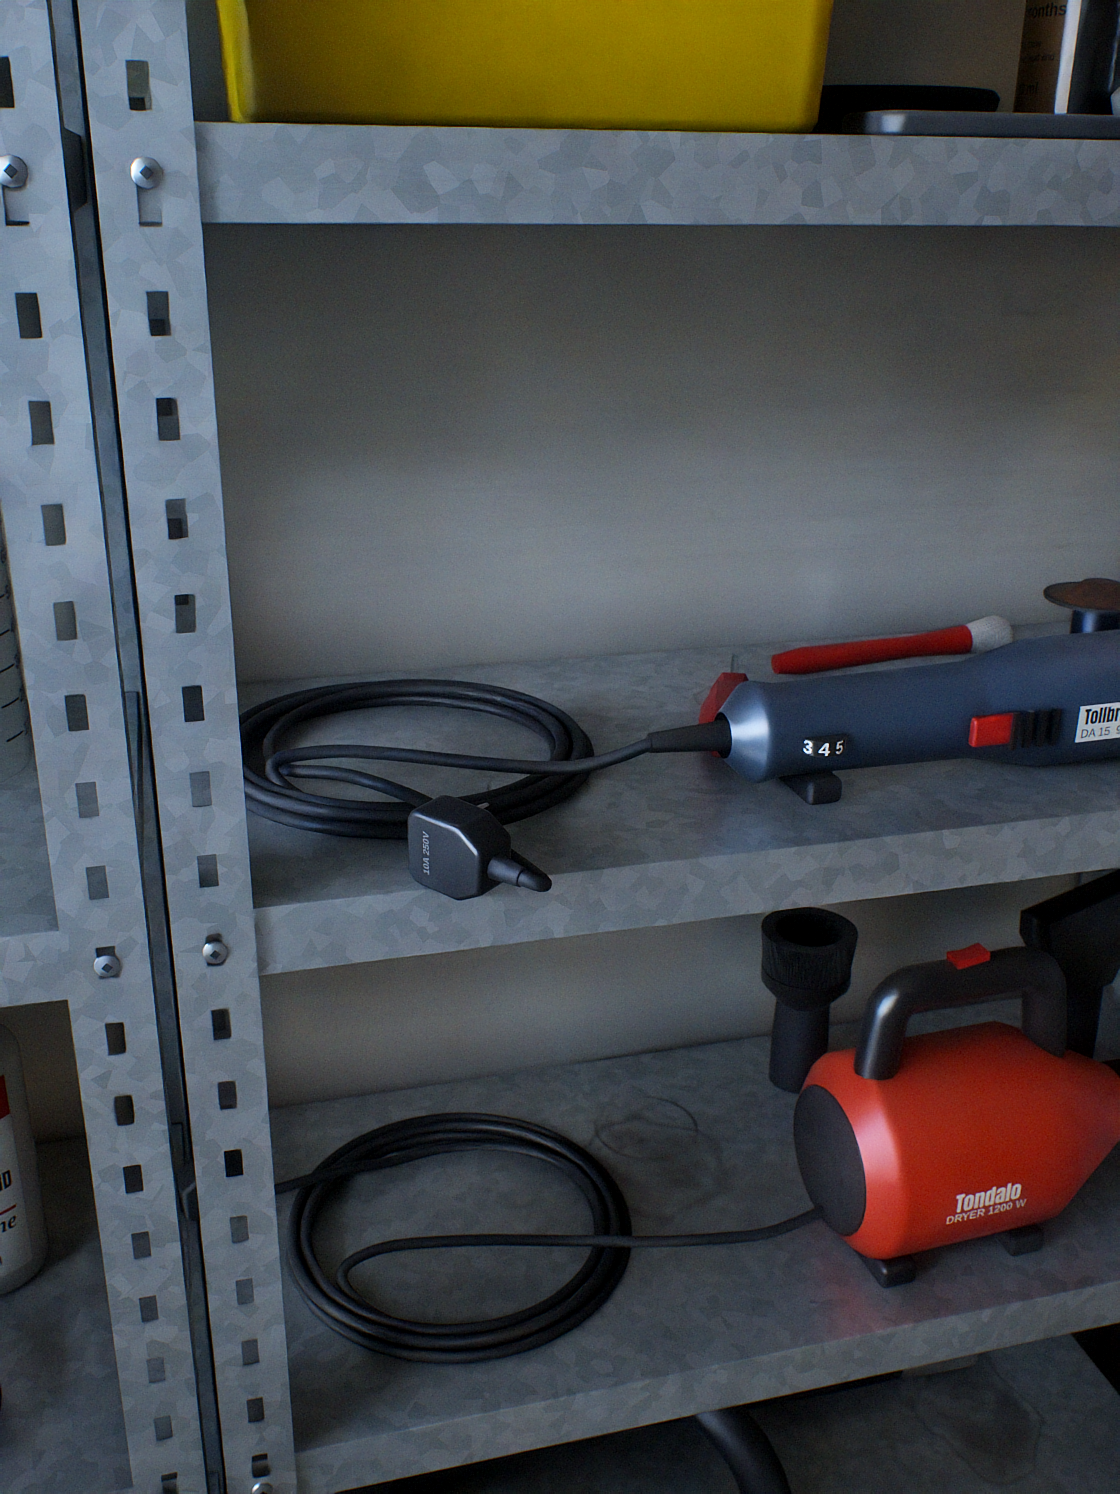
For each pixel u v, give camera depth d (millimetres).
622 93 579
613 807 724
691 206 560
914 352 938
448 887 629
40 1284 849
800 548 968
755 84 589
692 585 957
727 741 713
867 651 920
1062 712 738
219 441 842
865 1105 826
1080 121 622
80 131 759
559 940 1032
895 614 1007
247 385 835
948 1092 832
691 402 910
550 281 859
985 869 720
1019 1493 1106
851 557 981
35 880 643
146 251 512
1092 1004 1044
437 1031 1032
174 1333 687
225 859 605
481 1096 1026
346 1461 751
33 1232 845
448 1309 834
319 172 520
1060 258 941
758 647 971
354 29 547
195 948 616
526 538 914
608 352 884
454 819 620
